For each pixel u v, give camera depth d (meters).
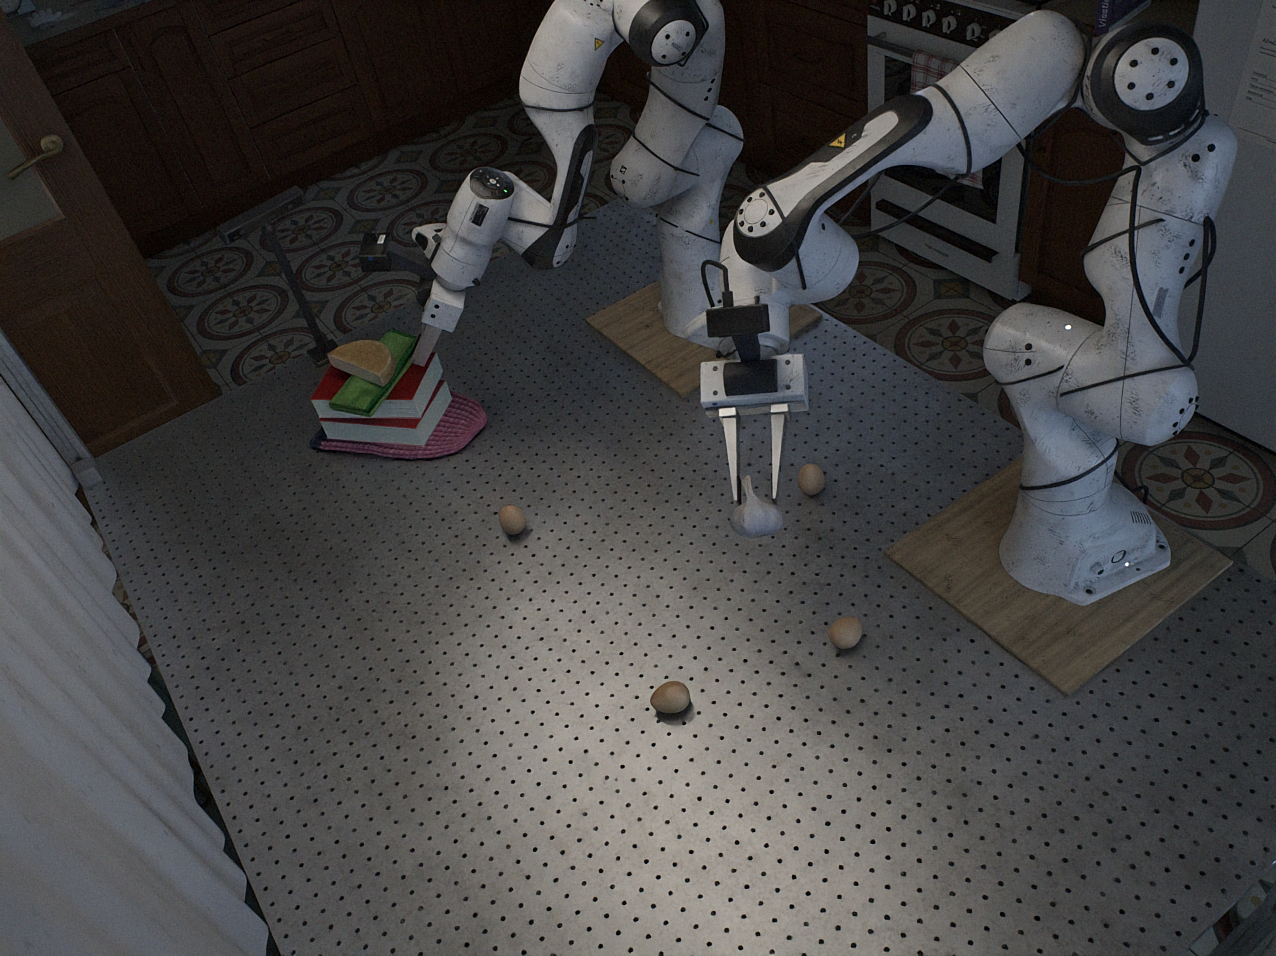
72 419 2.979
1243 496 2.562
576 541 1.663
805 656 1.440
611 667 1.480
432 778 1.399
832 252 1.239
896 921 1.172
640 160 1.704
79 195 2.696
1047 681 1.353
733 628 1.494
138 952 0.857
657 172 1.710
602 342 2.026
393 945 1.245
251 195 4.460
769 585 1.538
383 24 4.336
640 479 1.740
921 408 1.752
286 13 4.099
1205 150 1.103
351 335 2.190
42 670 1.006
